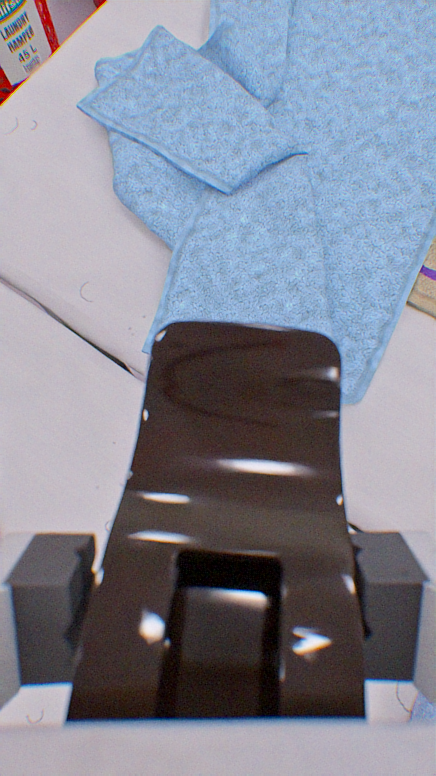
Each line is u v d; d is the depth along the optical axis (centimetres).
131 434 38.5
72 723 7.1
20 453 38.8
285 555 8.4
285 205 41.3
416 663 8.1
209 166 42.6
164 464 9.4
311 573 8.2
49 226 45.2
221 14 48.8
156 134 44.2
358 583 8.3
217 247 41.0
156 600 7.8
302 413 9.5
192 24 51.4
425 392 37.7
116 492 37.3
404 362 38.6
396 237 40.9
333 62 47.7
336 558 8.4
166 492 9.1
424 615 7.8
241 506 9.0
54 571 8.0
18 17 131.2
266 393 9.5
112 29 52.2
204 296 40.2
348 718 7.2
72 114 49.0
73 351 41.2
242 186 43.2
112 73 48.5
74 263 43.8
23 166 47.6
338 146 44.5
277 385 9.5
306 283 38.3
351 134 44.8
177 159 43.1
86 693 7.2
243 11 49.1
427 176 42.5
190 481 9.2
